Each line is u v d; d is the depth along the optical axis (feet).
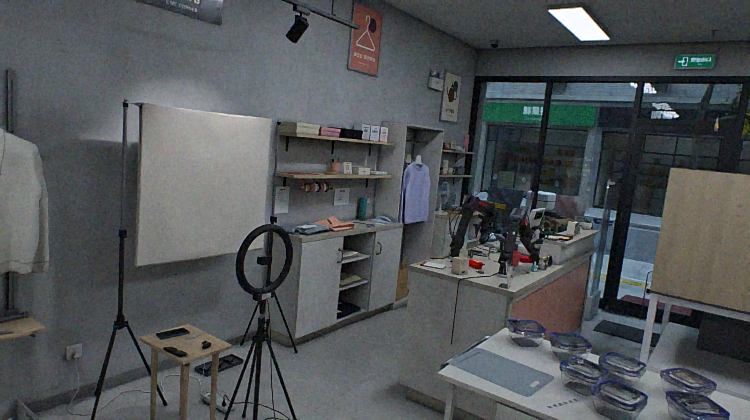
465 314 9.948
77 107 8.937
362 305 15.465
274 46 12.368
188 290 11.430
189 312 11.545
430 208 18.075
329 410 10.157
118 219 9.855
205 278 11.761
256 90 12.126
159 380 10.705
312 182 14.253
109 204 9.666
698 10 13.588
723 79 16.526
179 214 9.792
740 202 10.736
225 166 10.497
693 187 11.202
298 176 12.730
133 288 10.335
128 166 9.854
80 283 9.452
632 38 17.204
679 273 11.453
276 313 13.145
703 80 16.847
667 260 11.584
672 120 17.431
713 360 12.774
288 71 12.868
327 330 14.218
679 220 11.378
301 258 12.524
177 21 10.216
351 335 14.175
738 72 16.259
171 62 10.247
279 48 12.508
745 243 10.700
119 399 9.836
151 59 9.898
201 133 9.918
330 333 14.175
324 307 13.580
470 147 21.932
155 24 9.855
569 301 13.513
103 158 9.441
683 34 16.099
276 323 13.166
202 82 10.898
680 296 11.489
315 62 13.609
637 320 18.077
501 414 5.779
